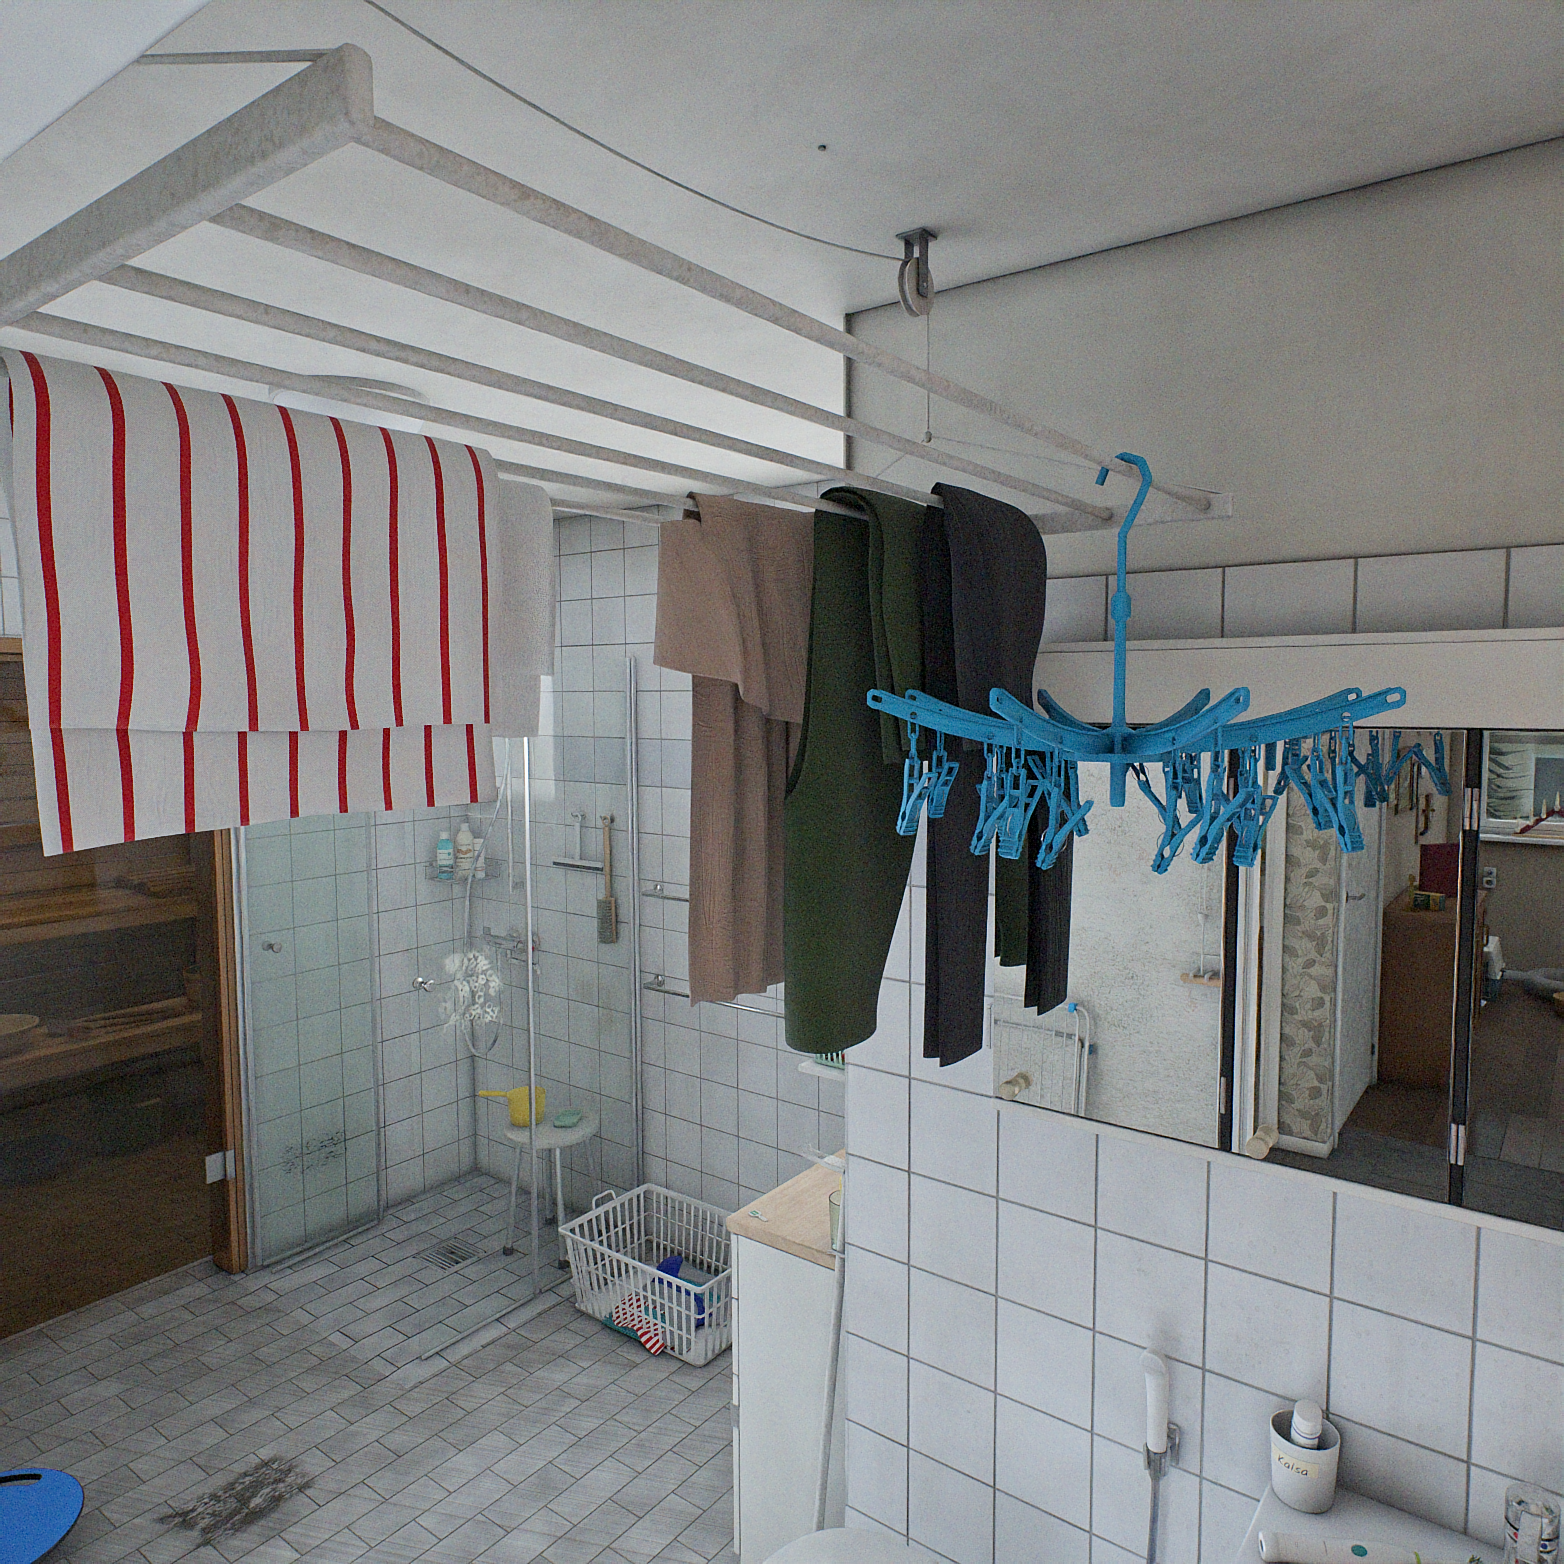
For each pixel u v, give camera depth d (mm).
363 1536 2415
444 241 1449
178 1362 3046
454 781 1028
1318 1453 1342
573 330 644
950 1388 1740
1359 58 1037
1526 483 1226
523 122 1148
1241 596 1407
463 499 974
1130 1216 1546
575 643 3743
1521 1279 1270
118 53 140
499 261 1517
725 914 1337
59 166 1240
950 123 1153
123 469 753
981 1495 1718
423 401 2186
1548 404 1210
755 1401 2068
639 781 3602
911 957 1735
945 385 765
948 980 1338
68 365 735
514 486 1176
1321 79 1073
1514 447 1231
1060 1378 1625
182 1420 2803
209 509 804
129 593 759
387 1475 2603
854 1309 1843
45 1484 2462
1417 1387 1342
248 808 869
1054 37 1002
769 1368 2043
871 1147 1802
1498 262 1229
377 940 3870
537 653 1207
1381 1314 1361
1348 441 1329
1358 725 1220
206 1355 3078
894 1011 1760
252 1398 2891
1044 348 1550
